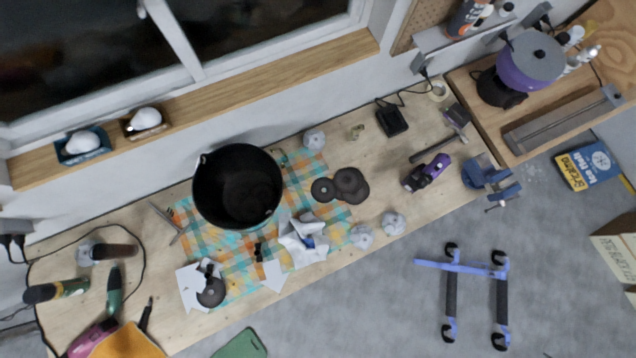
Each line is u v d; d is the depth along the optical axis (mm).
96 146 711
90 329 933
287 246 1083
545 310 1971
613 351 1933
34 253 1034
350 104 1209
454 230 2068
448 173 1210
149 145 807
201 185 959
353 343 1845
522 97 1249
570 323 1960
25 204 800
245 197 1107
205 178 979
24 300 823
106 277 1029
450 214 2095
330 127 1227
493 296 1972
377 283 1945
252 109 880
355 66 922
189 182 1132
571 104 1273
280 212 1124
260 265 1071
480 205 2127
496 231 2086
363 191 1161
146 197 1145
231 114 852
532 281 2014
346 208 1145
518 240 2080
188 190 1124
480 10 745
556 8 1258
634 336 1966
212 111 783
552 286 2014
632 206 2202
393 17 766
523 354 1893
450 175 1208
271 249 1088
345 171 1171
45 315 988
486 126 1299
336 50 855
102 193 946
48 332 976
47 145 731
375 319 1889
